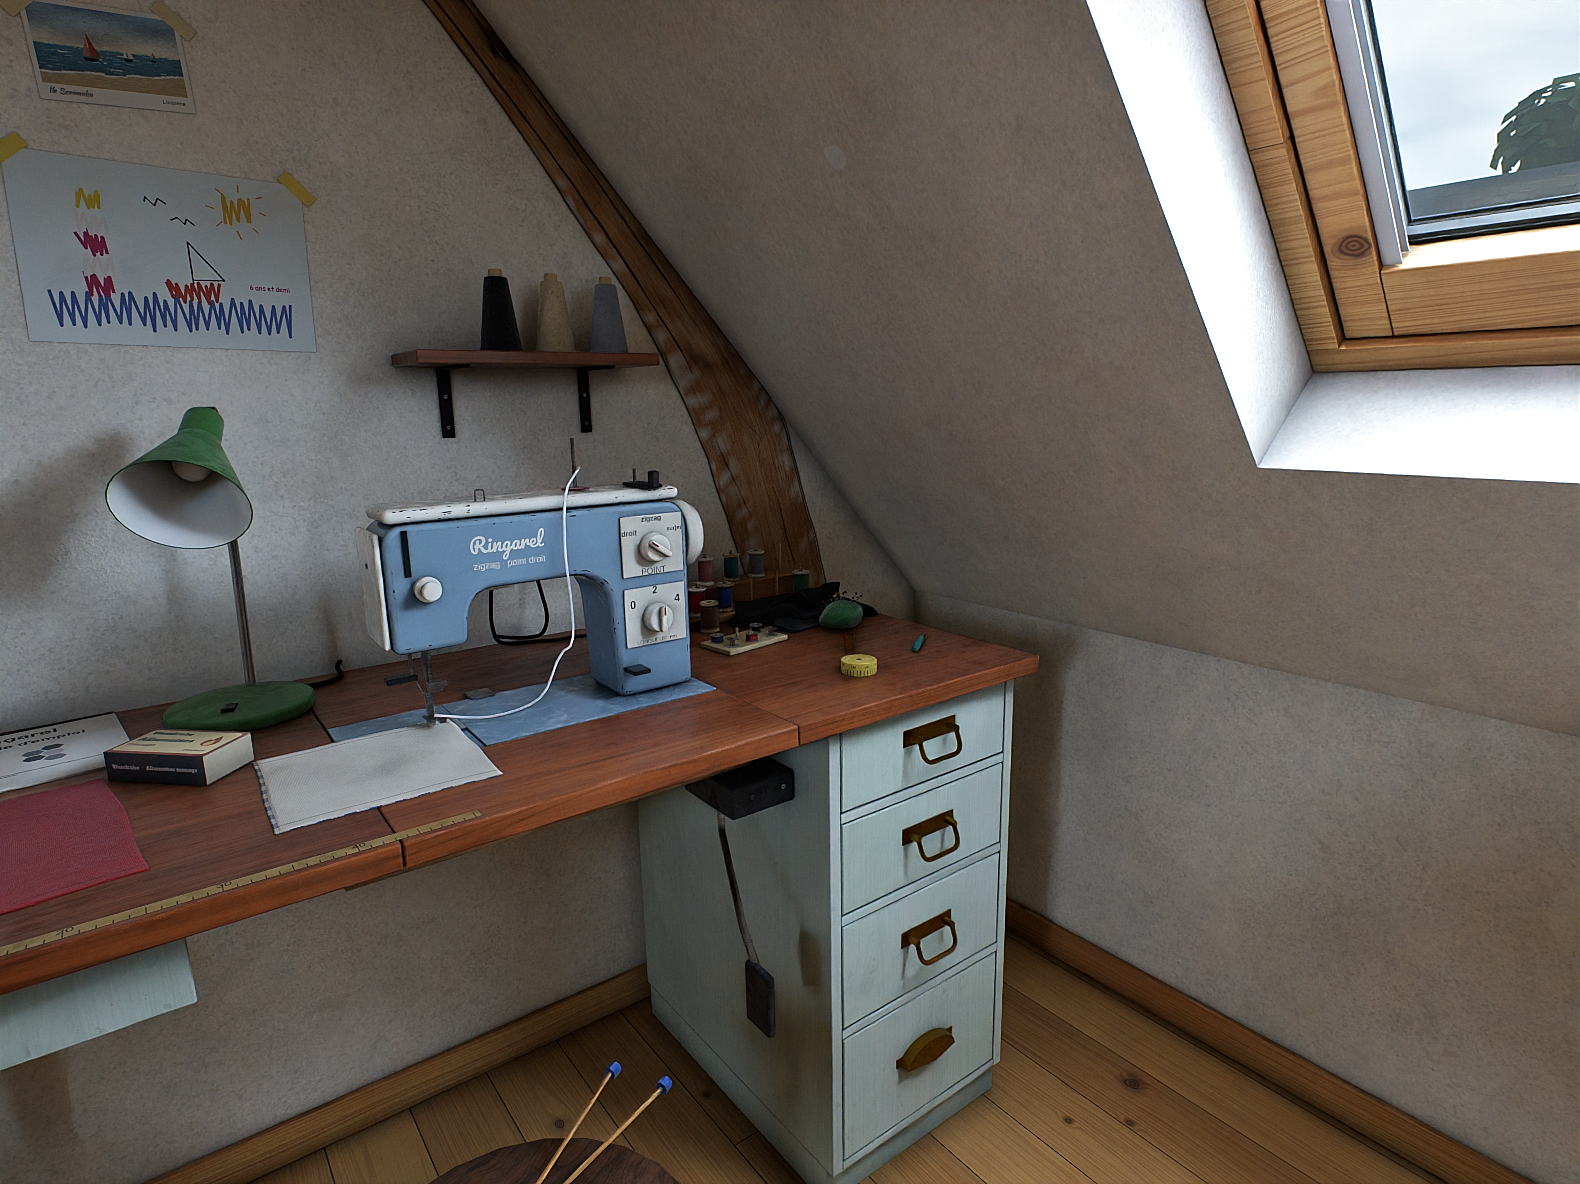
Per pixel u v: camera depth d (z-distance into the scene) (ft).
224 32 3.548
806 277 4.207
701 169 4.031
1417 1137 4.209
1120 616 4.977
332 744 3.197
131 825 2.617
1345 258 3.157
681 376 5.008
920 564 6.049
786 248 4.120
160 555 3.689
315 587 4.063
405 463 4.215
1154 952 5.275
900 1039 4.139
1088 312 3.315
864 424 4.987
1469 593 3.290
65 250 3.357
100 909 2.178
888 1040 4.086
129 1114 3.939
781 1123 4.313
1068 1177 4.209
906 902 4.010
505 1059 4.993
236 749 3.001
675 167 4.137
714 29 3.311
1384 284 3.147
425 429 4.246
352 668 4.214
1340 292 3.271
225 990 4.097
